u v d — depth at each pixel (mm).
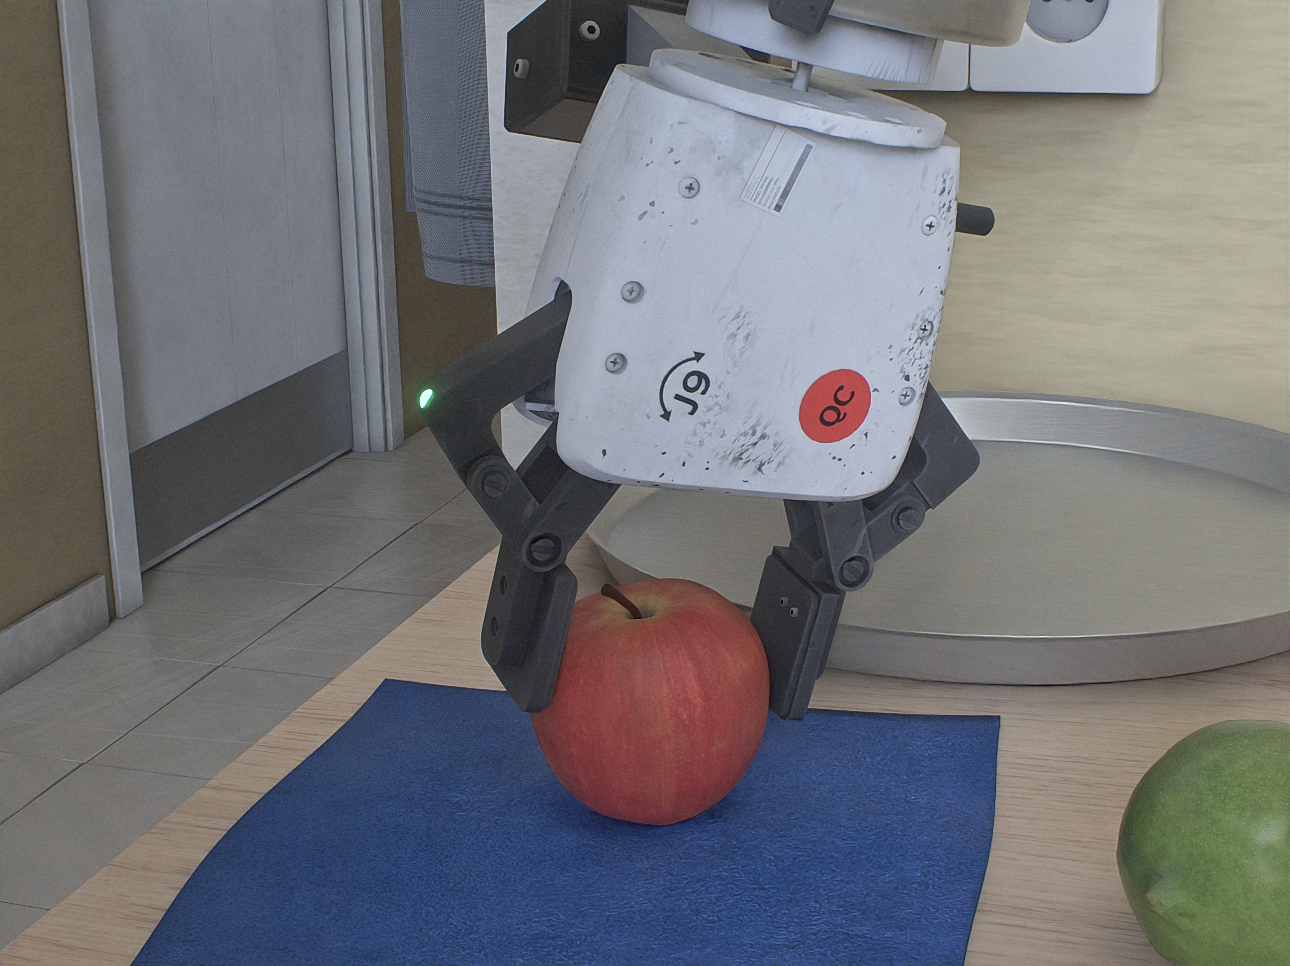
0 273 2579
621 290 473
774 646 552
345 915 497
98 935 494
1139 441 889
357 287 3655
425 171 1246
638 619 527
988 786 559
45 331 2684
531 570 507
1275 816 429
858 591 722
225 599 2971
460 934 488
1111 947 479
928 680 644
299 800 560
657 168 465
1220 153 904
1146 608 698
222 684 2648
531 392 528
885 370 506
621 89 479
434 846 534
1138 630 678
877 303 496
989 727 599
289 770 587
